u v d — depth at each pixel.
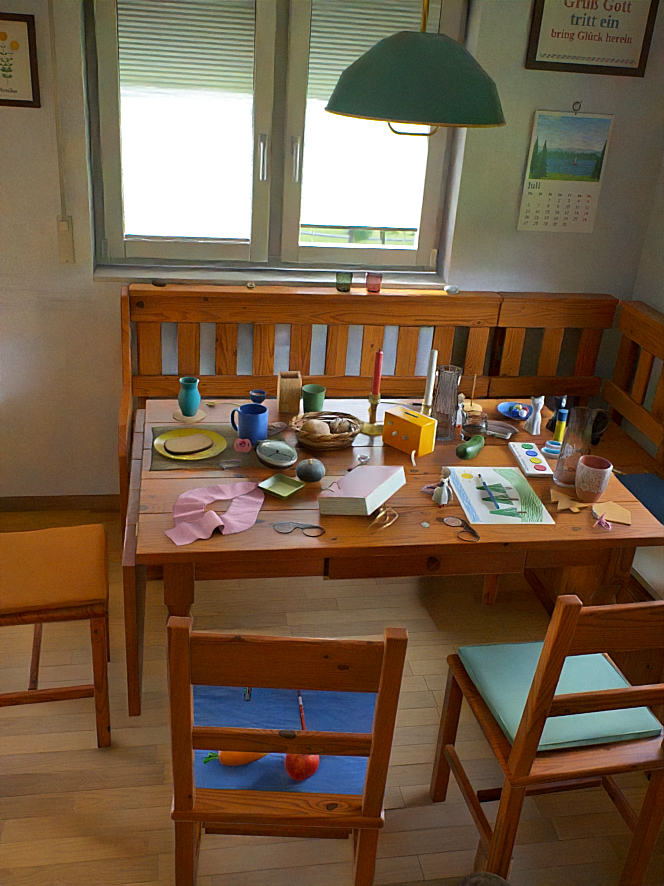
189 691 1.447
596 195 3.221
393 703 1.462
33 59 2.718
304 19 2.900
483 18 2.903
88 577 2.217
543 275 3.338
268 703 1.871
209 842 2.073
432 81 1.771
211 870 2.005
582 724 1.844
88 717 2.416
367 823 1.612
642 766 1.789
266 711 1.849
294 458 2.238
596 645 1.581
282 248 3.220
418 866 2.052
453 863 2.066
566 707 1.659
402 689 2.608
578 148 3.133
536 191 3.176
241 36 2.905
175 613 1.989
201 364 3.264
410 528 2.014
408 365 3.305
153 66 2.898
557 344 3.372
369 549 1.936
